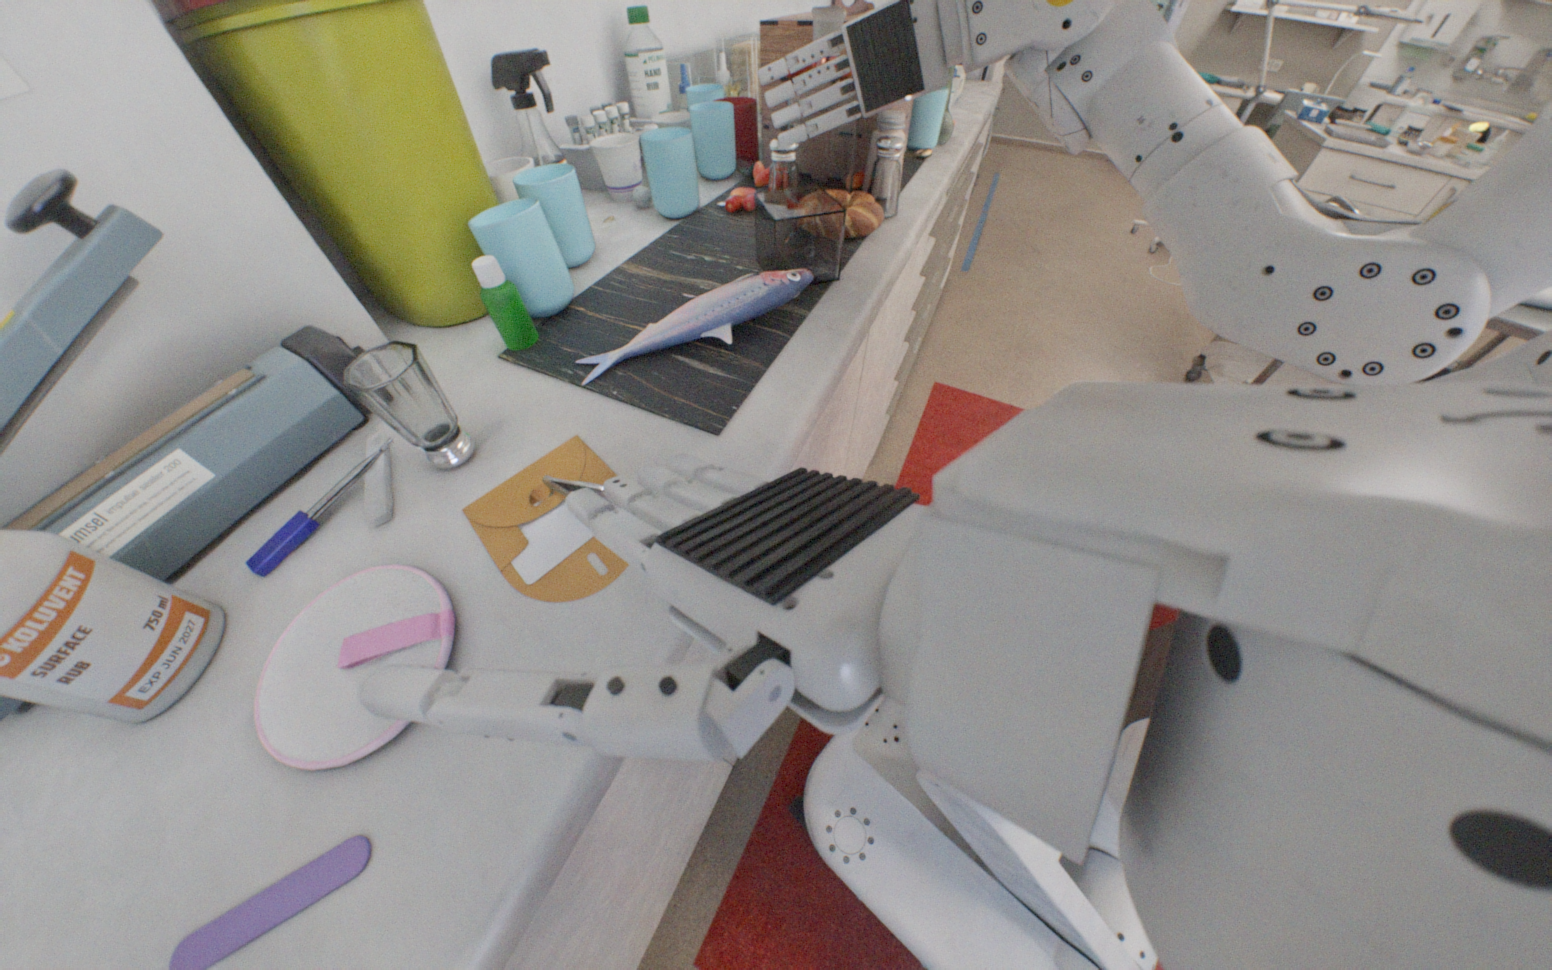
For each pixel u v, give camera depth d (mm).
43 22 187
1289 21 2712
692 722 87
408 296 424
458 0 490
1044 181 3478
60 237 222
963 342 2048
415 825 188
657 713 90
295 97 282
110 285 216
